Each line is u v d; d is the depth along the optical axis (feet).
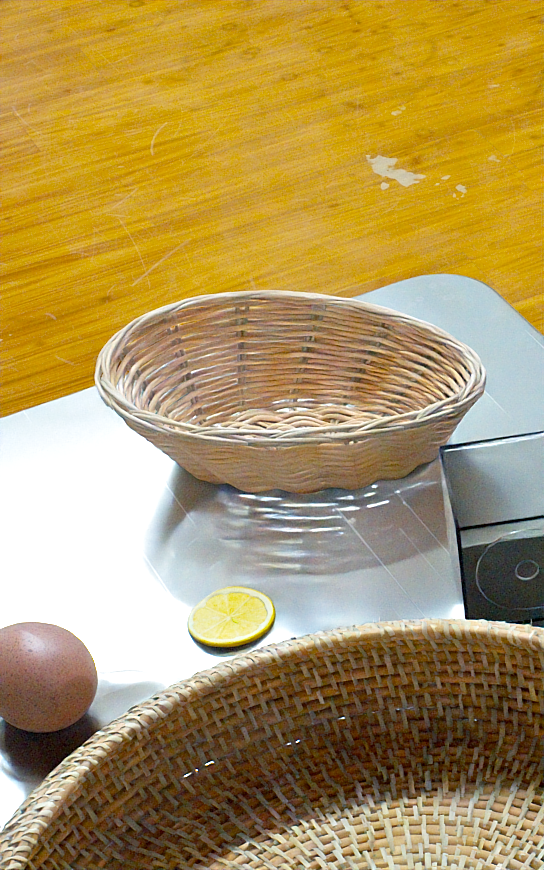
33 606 4.366
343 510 4.547
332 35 11.893
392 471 4.568
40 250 10.281
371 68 11.549
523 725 3.960
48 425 4.862
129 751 3.804
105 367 4.553
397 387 4.748
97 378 4.541
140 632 4.281
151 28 12.115
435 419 4.410
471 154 10.738
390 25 11.944
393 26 11.932
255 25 12.057
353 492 4.594
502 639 3.764
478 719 3.985
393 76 11.458
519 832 3.724
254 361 4.781
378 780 3.868
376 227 10.243
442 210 10.327
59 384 9.376
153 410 4.685
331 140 10.948
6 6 12.472
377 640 3.789
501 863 3.669
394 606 4.293
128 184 10.729
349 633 3.786
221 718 3.909
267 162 10.812
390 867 3.665
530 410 4.786
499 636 3.763
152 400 4.675
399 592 4.326
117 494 4.643
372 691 3.979
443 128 10.970
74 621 4.321
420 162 10.709
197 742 3.900
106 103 11.432
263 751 3.949
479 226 10.188
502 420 4.763
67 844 3.729
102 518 4.580
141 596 4.369
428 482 4.604
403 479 4.618
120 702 4.122
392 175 10.625
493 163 10.653
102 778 3.775
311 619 4.278
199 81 11.562
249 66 11.663
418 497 4.565
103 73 11.712
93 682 4.009
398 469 4.548
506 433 4.724
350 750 3.945
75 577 4.430
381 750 3.937
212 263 10.084
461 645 3.924
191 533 4.520
